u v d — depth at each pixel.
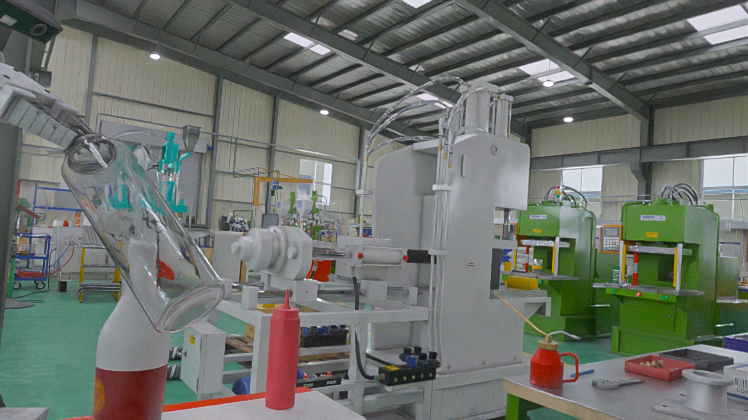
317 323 2.386
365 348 2.552
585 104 18.575
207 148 19.530
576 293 6.808
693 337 5.439
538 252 7.253
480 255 3.114
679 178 16.831
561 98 18.191
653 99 17.552
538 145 21.455
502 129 3.352
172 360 4.286
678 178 16.857
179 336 5.222
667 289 5.299
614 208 18.544
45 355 4.165
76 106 17.259
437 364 2.621
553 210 6.671
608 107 18.836
